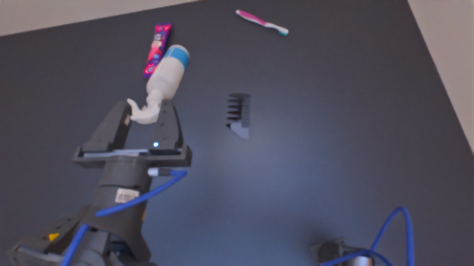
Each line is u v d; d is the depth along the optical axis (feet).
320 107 2.099
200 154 2.069
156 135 0.936
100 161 0.913
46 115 2.285
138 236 0.780
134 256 0.785
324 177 1.940
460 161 1.893
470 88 1.841
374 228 1.814
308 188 1.927
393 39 2.218
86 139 2.188
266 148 2.039
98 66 2.387
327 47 2.249
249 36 2.346
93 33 2.500
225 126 2.119
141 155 0.956
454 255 1.728
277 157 2.012
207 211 1.939
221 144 2.078
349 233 1.818
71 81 2.365
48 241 0.923
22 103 2.341
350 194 1.890
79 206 2.030
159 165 0.930
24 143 2.225
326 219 1.856
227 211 1.927
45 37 2.534
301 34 2.307
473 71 1.798
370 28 2.267
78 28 2.532
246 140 2.071
